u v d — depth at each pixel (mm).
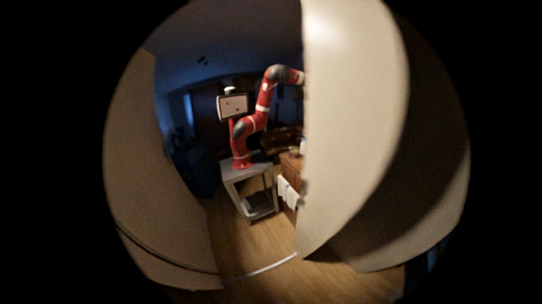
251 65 2347
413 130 177
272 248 862
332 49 98
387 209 315
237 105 640
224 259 660
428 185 131
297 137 2148
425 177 147
